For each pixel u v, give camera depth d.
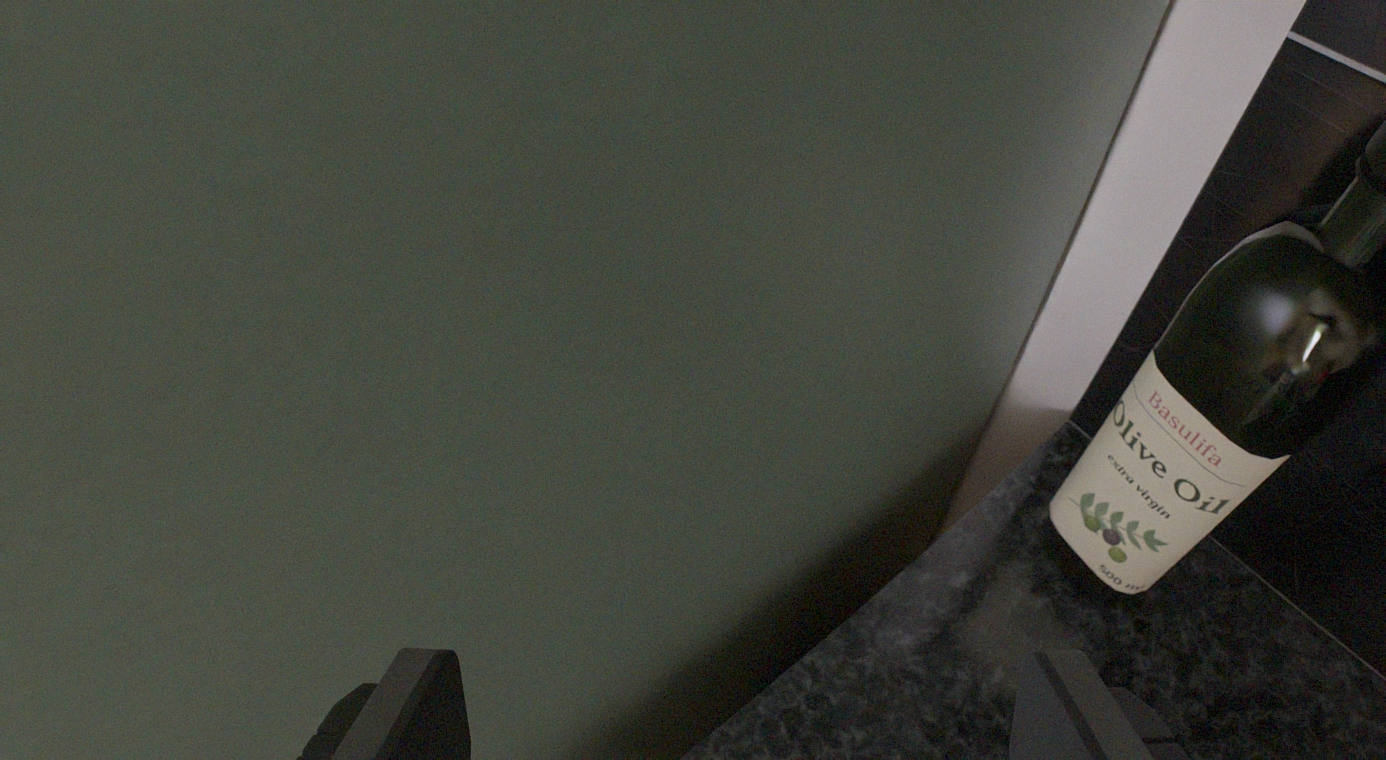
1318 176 0.277
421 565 0.203
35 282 0.099
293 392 0.141
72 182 0.095
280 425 0.144
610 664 0.343
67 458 0.118
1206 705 0.363
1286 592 0.385
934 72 0.209
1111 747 0.086
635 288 0.187
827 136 0.197
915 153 0.230
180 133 0.101
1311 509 0.350
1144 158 0.343
